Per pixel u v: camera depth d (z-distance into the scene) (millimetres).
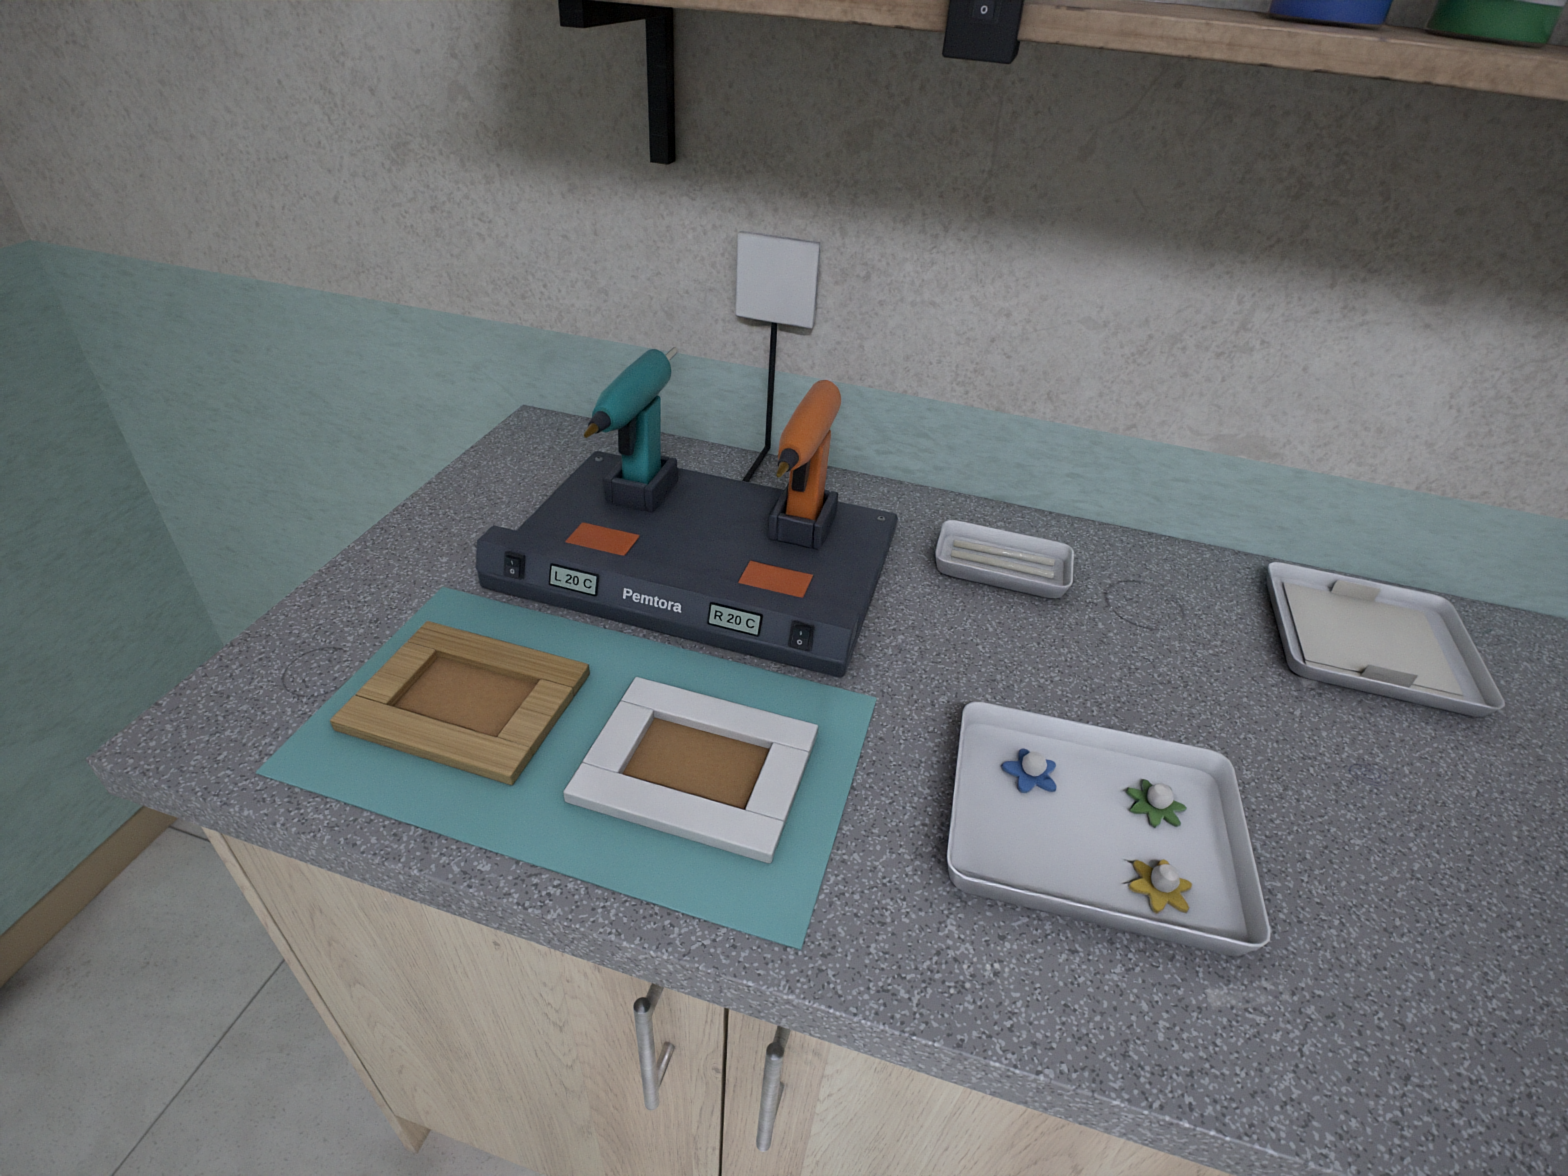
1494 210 651
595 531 795
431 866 536
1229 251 723
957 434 900
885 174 769
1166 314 768
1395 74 467
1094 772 625
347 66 856
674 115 784
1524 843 597
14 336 1136
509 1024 755
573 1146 924
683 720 633
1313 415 781
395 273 988
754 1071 657
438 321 1011
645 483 827
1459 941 533
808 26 717
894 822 584
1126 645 745
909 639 735
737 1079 677
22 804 1290
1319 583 823
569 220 886
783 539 798
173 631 1484
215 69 901
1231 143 677
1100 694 695
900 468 945
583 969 637
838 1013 478
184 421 1253
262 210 990
